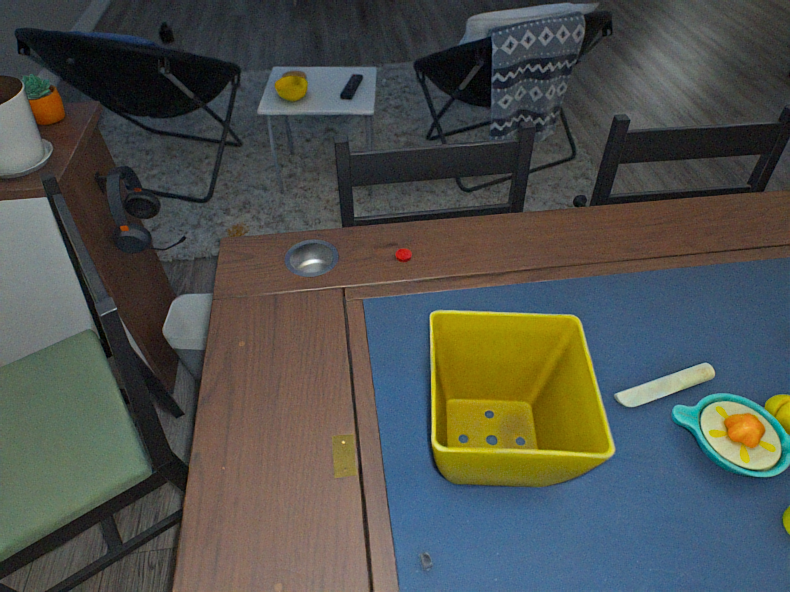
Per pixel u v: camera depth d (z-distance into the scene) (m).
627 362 0.805
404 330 0.847
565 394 0.660
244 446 0.711
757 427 0.647
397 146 2.564
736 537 0.631
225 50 3.359
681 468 0.690
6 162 1.041
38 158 1.084
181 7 3.870
